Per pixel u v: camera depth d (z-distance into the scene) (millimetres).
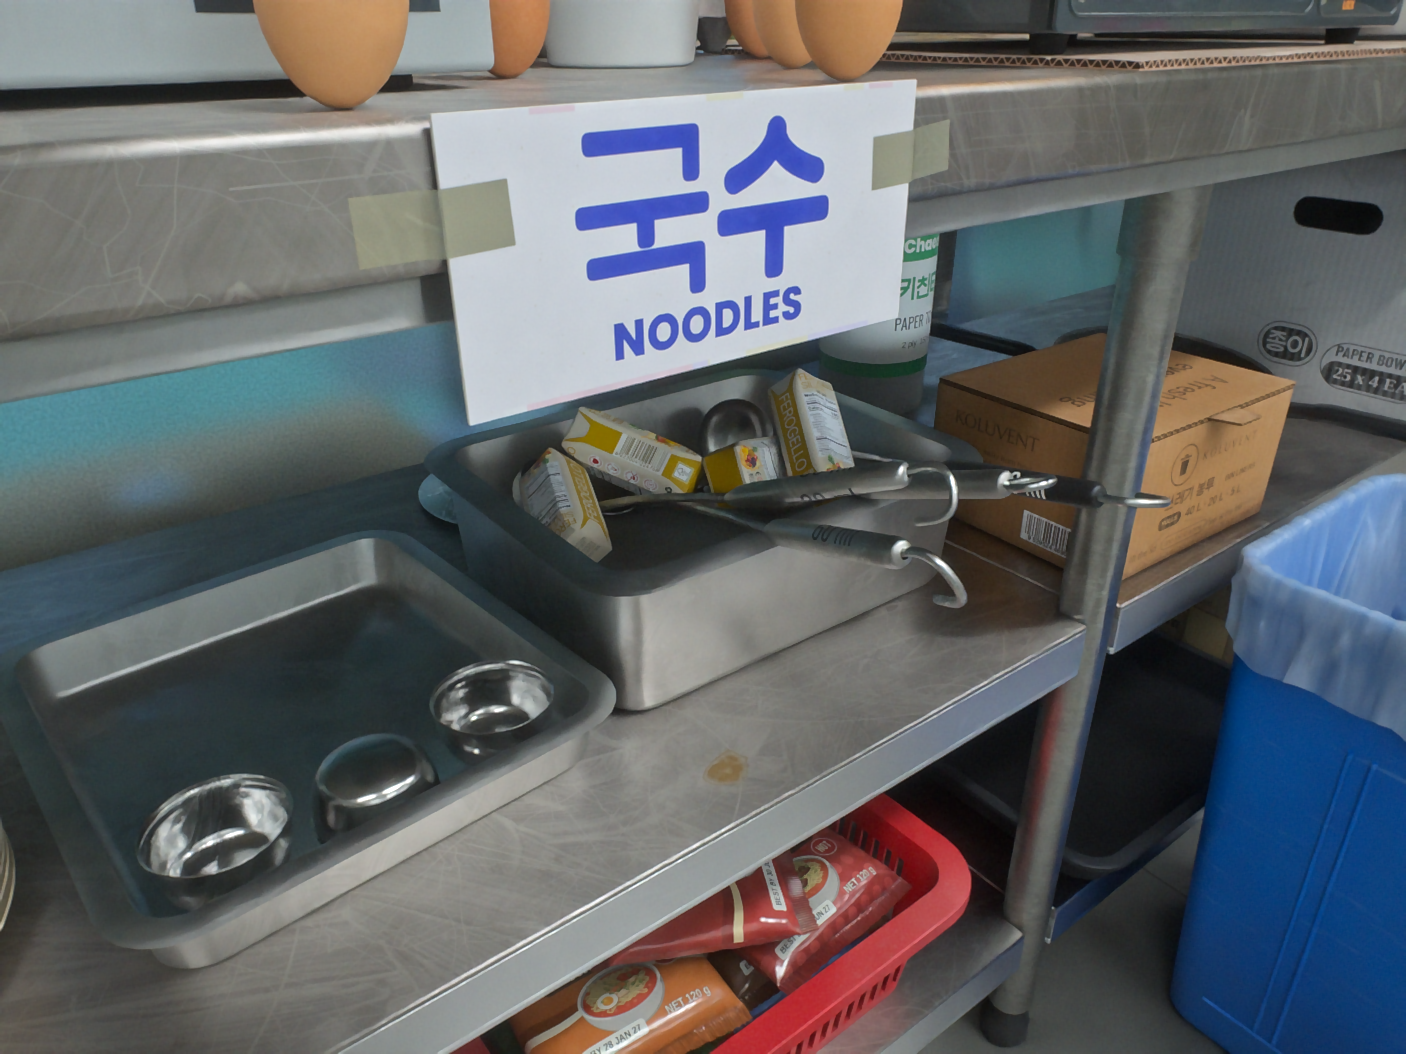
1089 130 476
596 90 389
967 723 668
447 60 386
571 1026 672
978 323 1435
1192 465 777
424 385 2651
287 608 737
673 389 865
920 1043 814
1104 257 4002
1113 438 669
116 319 260
